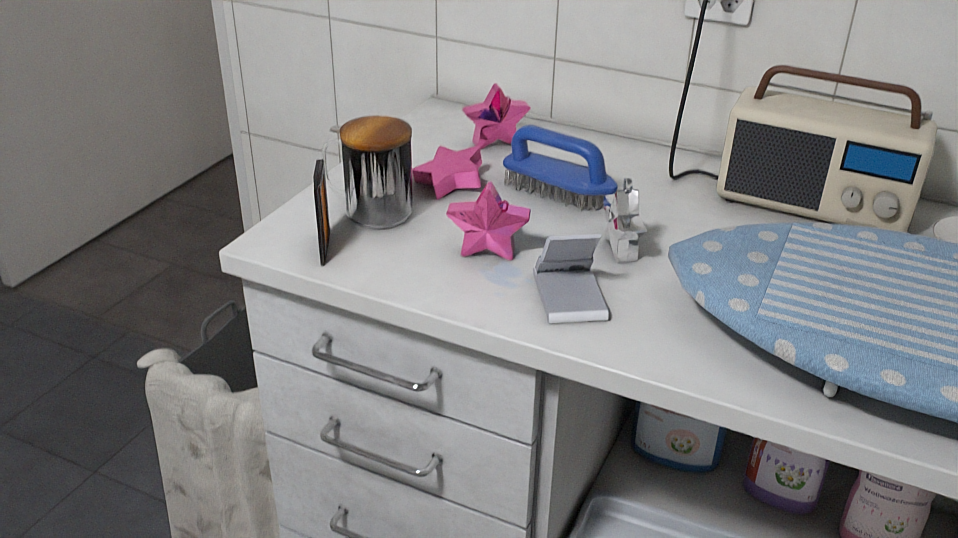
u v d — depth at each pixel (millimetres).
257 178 1789
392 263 1094
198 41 3036
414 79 1518
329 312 1106
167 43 2912
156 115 2947
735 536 1235
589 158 1177
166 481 1756
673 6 1273
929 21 1144
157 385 1627
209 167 3262
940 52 1156
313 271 1077
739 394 906
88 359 2359
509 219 1071
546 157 1253
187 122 3086
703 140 1351
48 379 2291
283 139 1709
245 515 1679
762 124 1149
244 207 1851
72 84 2617
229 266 1115
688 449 1344
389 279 1066
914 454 841
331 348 1136
